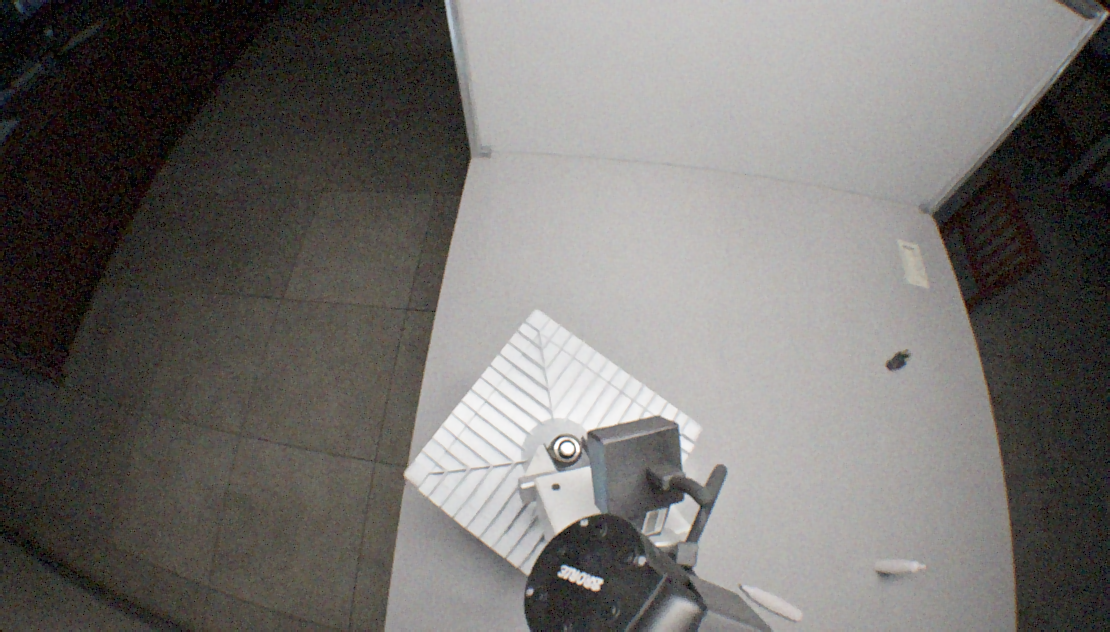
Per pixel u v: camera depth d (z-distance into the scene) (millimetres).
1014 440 1418
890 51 552
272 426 1544
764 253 787
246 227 1965
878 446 623
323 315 1746
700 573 559
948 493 577
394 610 543
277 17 2949
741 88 689
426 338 1697
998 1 408
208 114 2412
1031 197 2083
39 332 1457
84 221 1678
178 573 1279
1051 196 2104
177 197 2091
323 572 1321
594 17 613
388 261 1852
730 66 654
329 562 1337
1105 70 1628
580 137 845
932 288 752
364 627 1246
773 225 816
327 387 1613
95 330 1732
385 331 1712
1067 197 2115
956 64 528
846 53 580
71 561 1244
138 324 1743
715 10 571
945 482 586
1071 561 1135
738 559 565
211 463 1473
